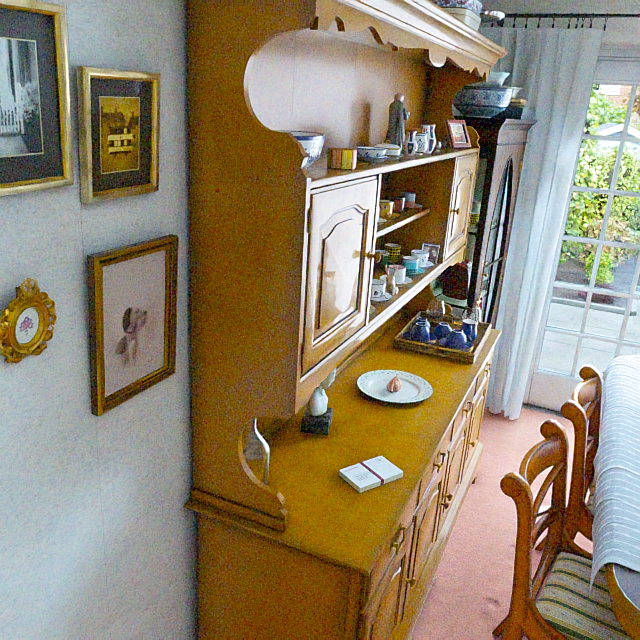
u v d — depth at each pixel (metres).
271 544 1.483
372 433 1.914
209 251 1.323
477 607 2.296
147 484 1.387
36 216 0.973
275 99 1.534
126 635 1.426
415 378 2.279
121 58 1.073
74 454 1.154
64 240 1.034
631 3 2.984
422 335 2.597
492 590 2.383
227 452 1.465
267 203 1.231
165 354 1.335
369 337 2.627
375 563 1.448
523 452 3.373
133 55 1.097
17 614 1.100
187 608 1.667
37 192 0.966
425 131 2.089
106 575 1.313
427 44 1.718
